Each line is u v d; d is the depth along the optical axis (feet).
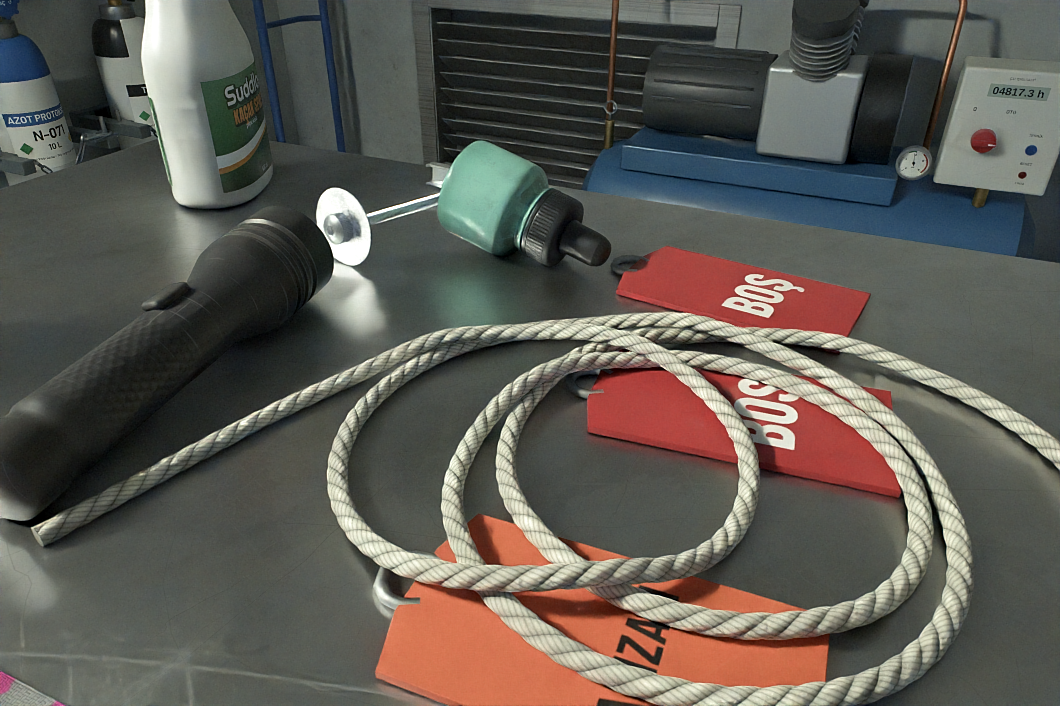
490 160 1.266
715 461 0.881
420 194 1.615
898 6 5.686
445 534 0.782
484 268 1.312
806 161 5.326
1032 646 0.674
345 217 1.275
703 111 5.419
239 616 0.697
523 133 7.587
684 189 5.608
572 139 7.390
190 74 1.394
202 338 0.959
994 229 4.919
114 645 0.671
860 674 0.619
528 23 7.257
